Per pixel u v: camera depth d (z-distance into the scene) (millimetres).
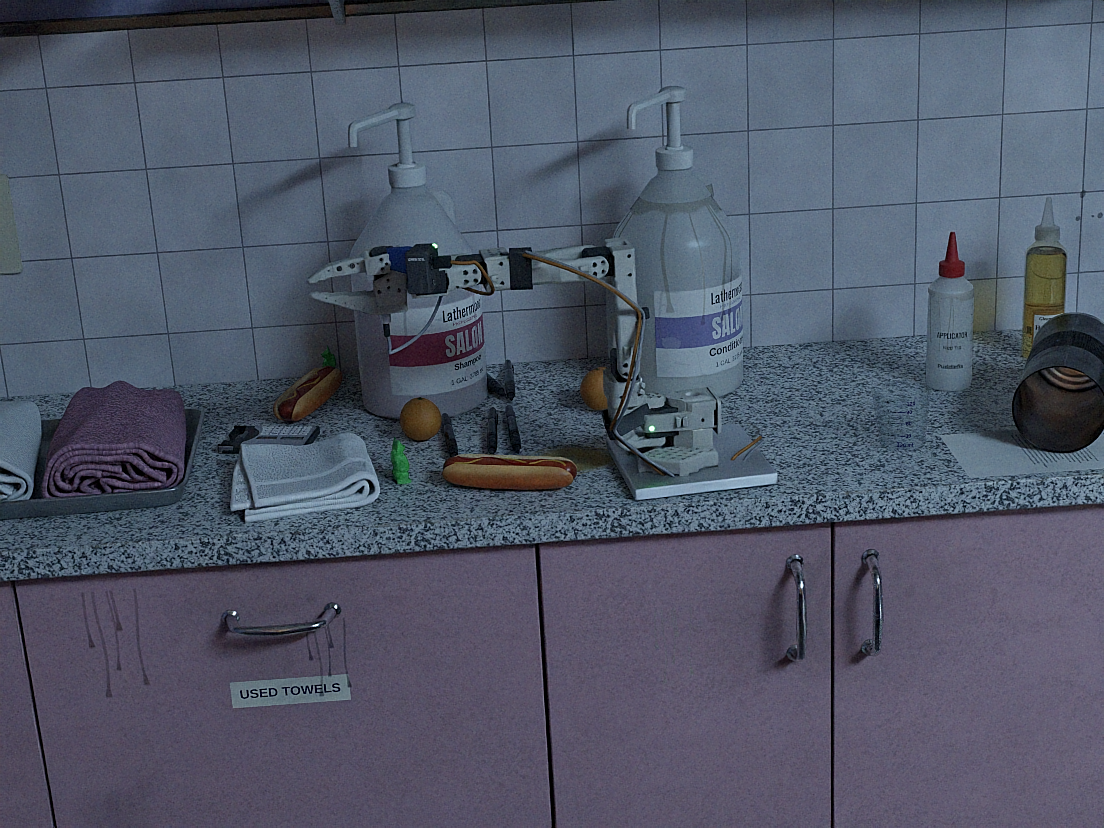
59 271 2296
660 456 1956
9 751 1997
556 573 1957
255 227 2290
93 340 2330
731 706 2025
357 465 1968
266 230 2292
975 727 2052
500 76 2240
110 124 2236
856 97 2273
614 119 2267
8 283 2298
